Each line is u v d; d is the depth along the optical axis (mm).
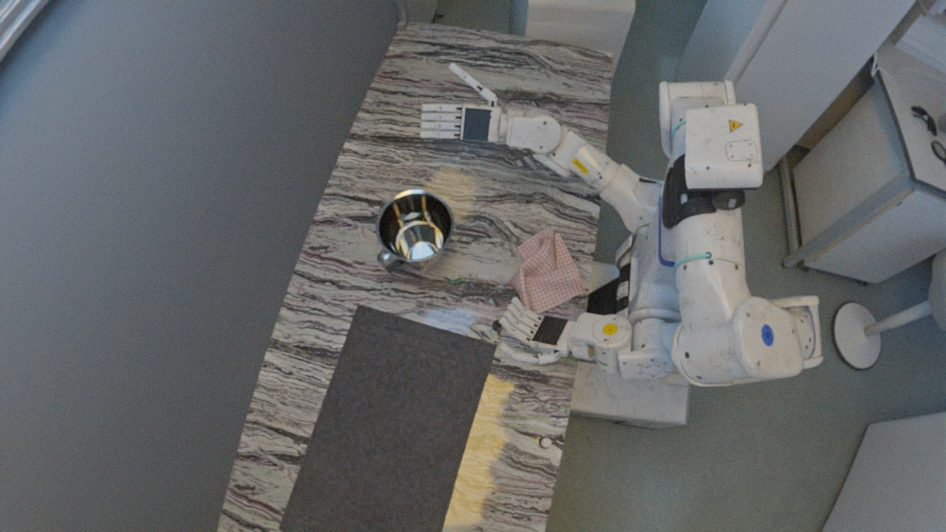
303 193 1127
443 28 1491
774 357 507
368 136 1318
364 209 1228
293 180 1059
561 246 1178
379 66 1424
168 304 692
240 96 768
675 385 1373
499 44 1456
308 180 1138
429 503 952
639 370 833
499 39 1465
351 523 934
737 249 562
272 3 771
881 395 1660
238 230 871
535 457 990
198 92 651
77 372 500
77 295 489
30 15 302
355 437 1007
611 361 861
